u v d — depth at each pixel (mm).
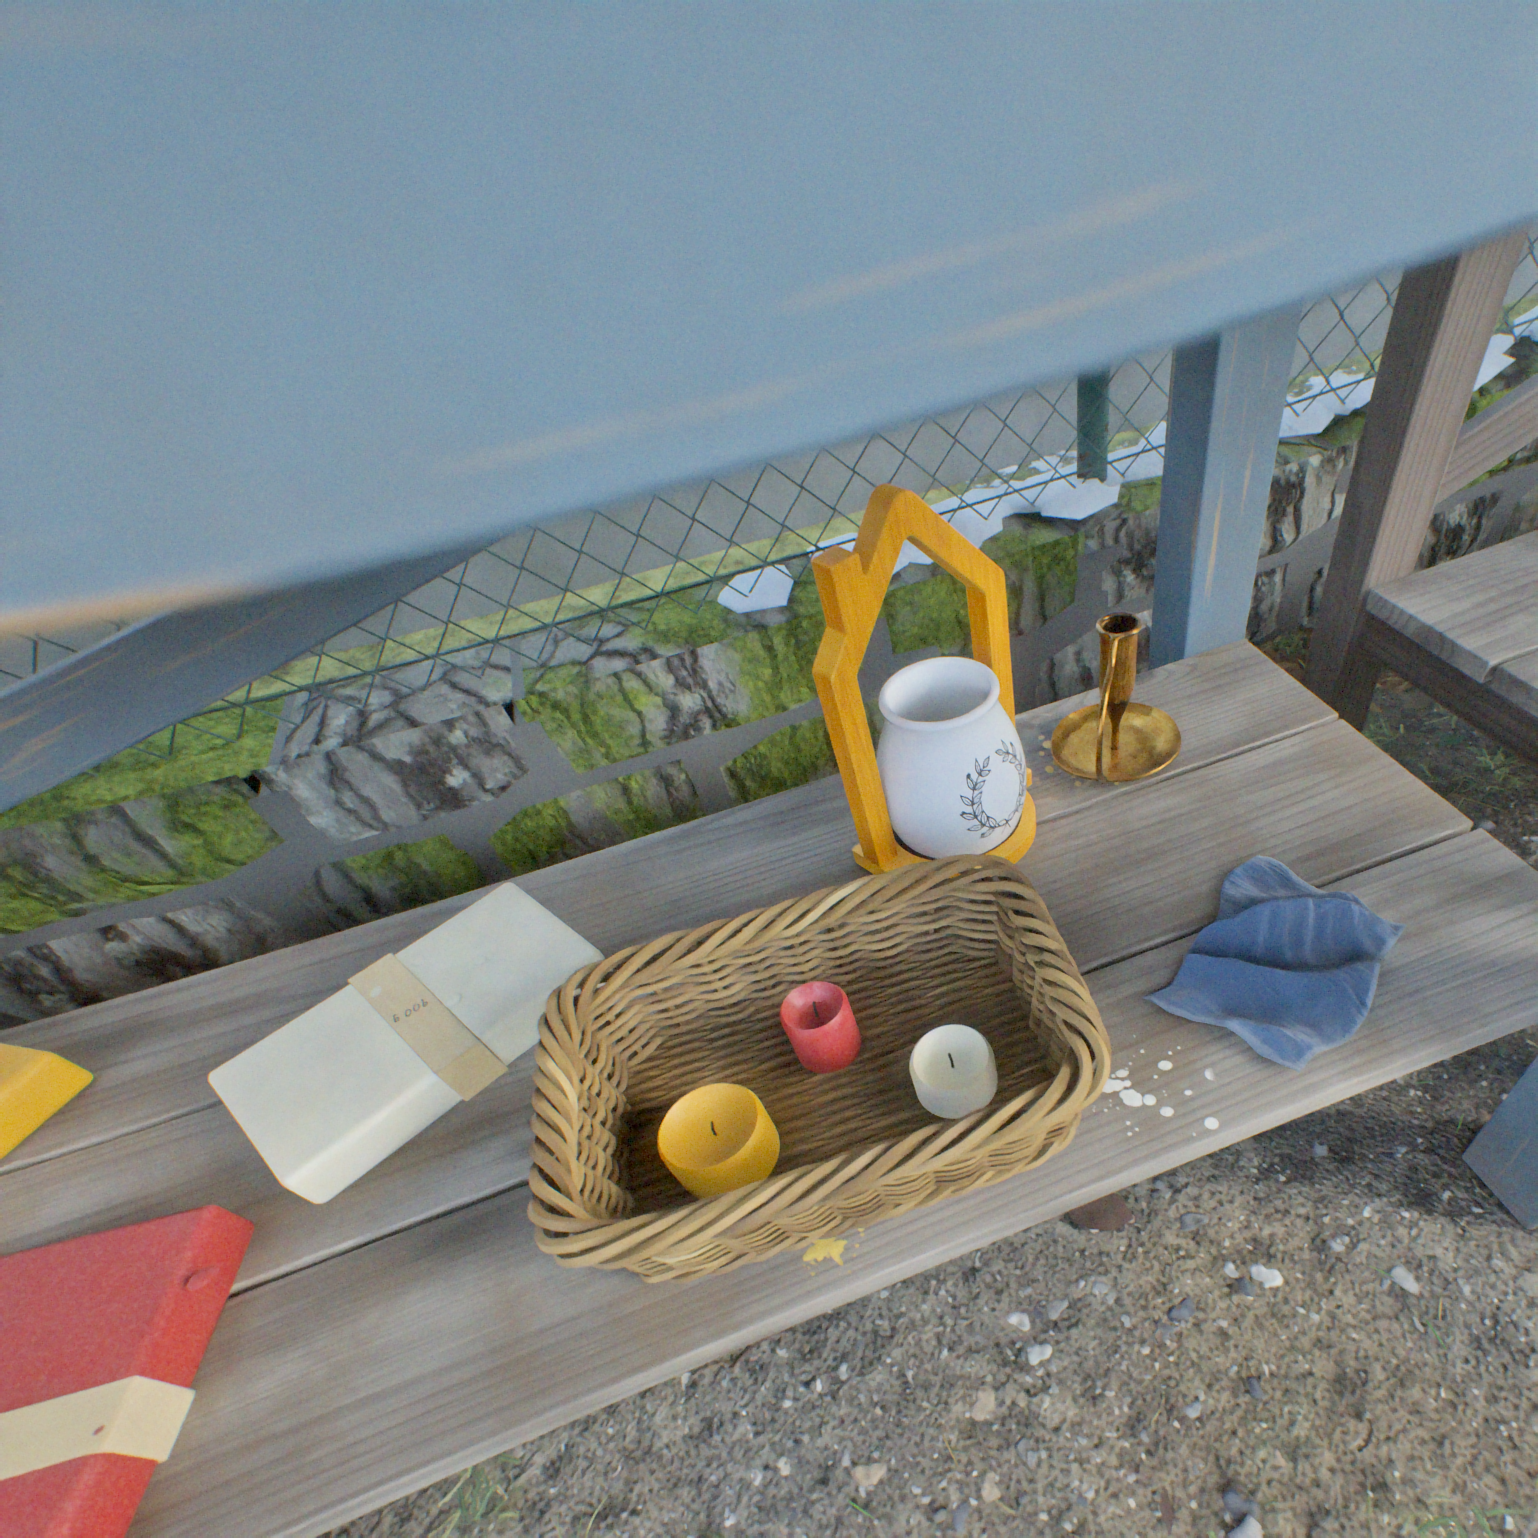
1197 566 727
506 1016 561
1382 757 666
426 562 573
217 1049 622
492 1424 434
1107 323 111
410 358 91
